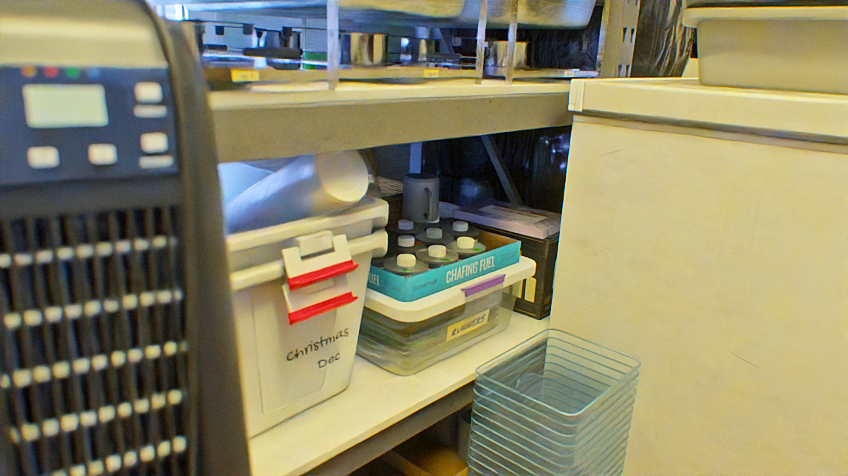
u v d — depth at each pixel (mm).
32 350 444
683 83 1199
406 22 1314
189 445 488
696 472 1130
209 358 486
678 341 1106
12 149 384
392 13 976
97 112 406
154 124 426
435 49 1437
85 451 452
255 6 1012
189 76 444
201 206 458
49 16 401
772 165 948
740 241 1001
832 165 894
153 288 452
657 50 1484
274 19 1537
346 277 941
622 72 1359
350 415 1033
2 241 415
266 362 927
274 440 960
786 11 976
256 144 740
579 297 1231
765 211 967
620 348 1190
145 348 458
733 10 1026
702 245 1044
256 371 917
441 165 1937
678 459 1150
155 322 486
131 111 417
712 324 1058
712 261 1038
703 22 1088
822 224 917
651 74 1509
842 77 979
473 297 1176
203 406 492
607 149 1129
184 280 461
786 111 910
